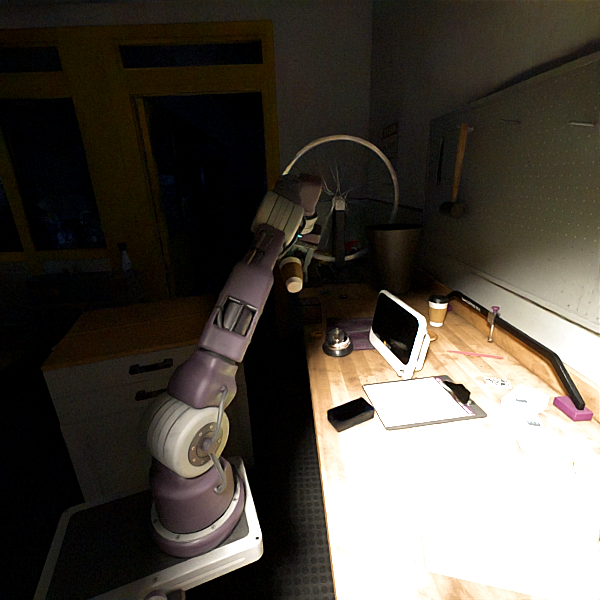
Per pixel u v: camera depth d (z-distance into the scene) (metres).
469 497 0.535
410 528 0.502
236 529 0.426
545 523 0.501
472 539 0.474
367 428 0.706
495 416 0.725
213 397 0.398
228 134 7.438
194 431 0.372
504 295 1.010
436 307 1.130
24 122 4.190
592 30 0.686
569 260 0.751
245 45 3.600
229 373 0.426
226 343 0.419
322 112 2.452
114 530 0.432
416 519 0.515
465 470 0.584
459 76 1.203
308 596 1.166
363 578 0.442
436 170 1.353
